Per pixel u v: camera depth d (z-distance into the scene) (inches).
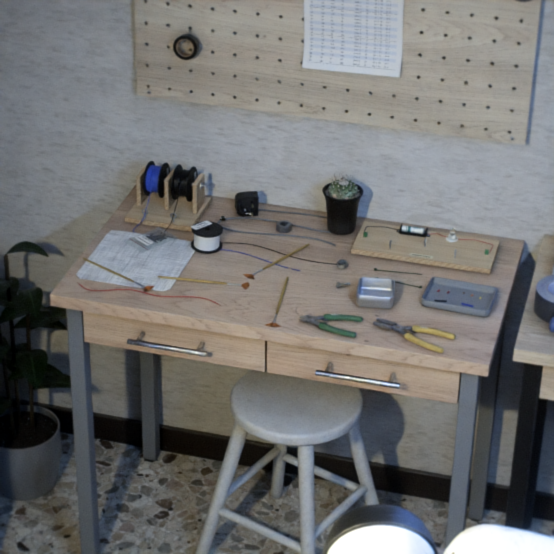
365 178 135.54
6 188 146.31
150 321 123.84
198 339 124.98
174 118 137.68
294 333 120.72
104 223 145.29
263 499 150.14
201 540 140.65
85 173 143.09
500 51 125.32
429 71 127.84
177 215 135.92
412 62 127.84
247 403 133.59
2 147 144.12
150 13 132.04
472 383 119.98
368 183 135.70
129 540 144.64
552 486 146.49
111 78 137.38
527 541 51.48
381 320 121.83
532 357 117.78
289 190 138.18
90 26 135.37
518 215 133.34
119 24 134.51
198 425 154.33
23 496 148.85
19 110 141.61
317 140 134.95
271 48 130.63
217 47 131.94
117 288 126.16
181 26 131.86
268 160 137.24
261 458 143.50
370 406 147.54
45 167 143.95
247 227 135.37
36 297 138.88
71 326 127.75
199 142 138.21
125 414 156.15
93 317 126.73
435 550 54.88
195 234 130.70
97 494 150.42
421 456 148.86
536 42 124.20
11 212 147.53
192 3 130.53
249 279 127.71
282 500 150.05
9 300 142.31
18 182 145.60
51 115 140.96
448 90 128.22
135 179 141.95
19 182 145.57
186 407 153.60
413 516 55.12
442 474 149.18
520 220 133.53
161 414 154.90
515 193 132.38
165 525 146.57
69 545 143.90
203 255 131.02
